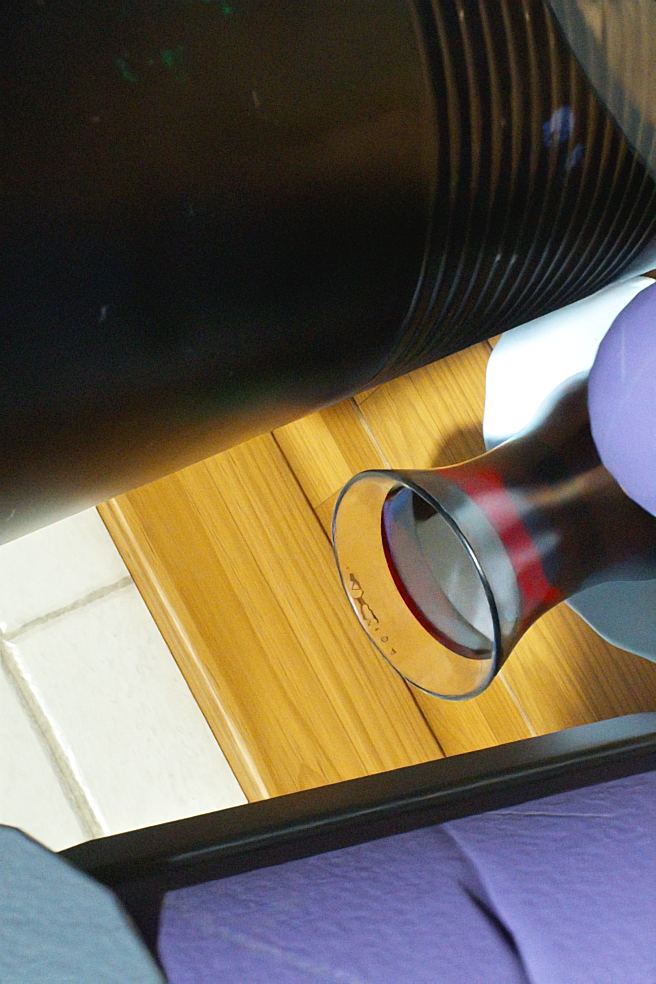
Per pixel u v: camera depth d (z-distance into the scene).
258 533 0.452
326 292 0.157
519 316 0.202
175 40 0.133
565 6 0.164
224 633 0.434
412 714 0.454
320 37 0.143
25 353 0.132
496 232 0.172
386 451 0.416
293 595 0.450
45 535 0.432
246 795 0.432
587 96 0.170
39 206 0.127
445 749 0.456
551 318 0.313
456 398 0.376
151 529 0.435
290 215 0.146
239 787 0.432
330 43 0.144
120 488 0.166
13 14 0.124
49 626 0.422
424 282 0.169
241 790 0.432
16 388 0.134
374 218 0.155
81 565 0.434
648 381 0.083
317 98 0.144
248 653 0.436
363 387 0.191
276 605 0.446
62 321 0.133
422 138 0.155
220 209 0.140
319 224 0.150
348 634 0.454
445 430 0.386
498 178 0.166
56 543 0.432
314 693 0.441
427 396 0.387
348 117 0.147
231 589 0.441
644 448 0.084
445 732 0.452
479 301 0.183
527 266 0.184
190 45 0.134
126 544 0.434
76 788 0.409
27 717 0.410
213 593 0.437
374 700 0.450
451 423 0.383
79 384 0.139
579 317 0.308
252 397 0.163
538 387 0.331
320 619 0.451
